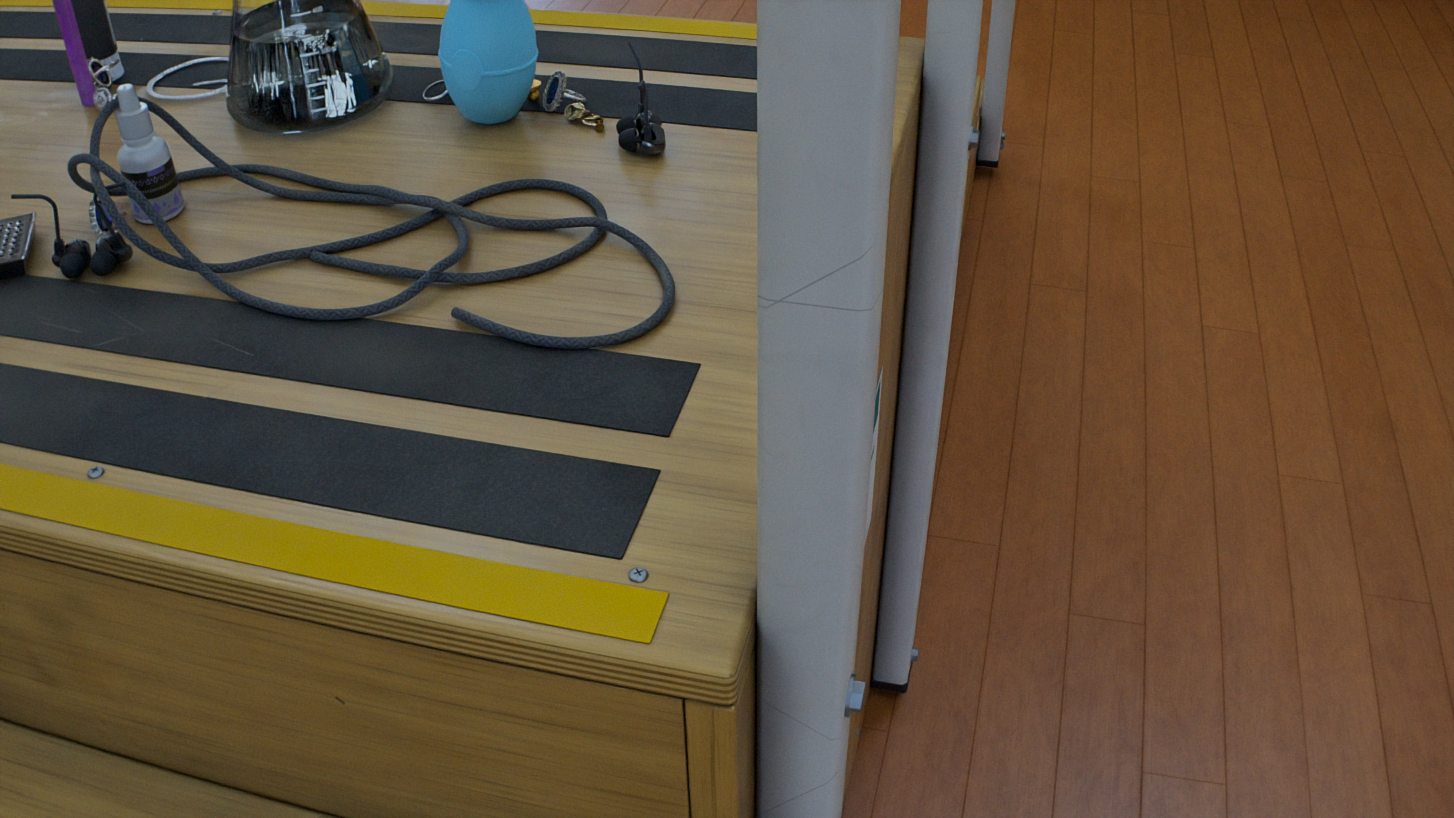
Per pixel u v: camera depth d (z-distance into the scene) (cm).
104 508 48.9
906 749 112.8
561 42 83.4
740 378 54.8
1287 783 108.0
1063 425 147.5
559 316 58.6
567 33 84.6
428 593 45.2
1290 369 155.1
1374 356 157.0
